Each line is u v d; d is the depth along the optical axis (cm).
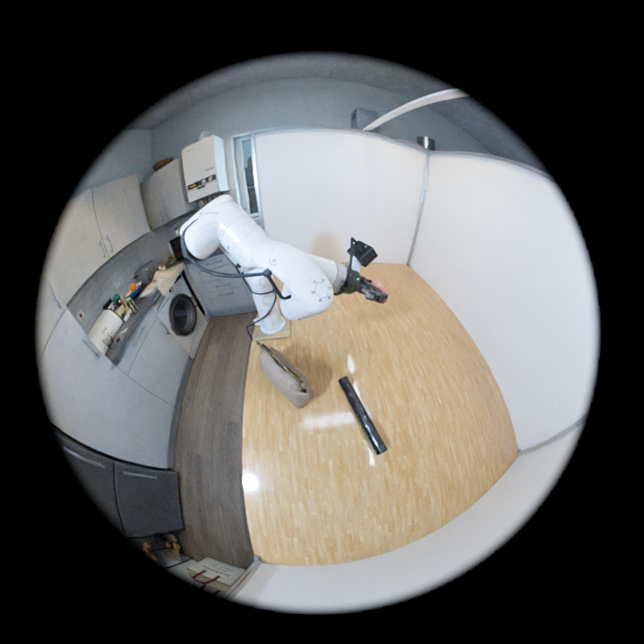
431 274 102.2
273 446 43.9
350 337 74.0
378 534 20.5
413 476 33.6
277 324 74.0
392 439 44.0
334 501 31.4
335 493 33.3
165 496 39.2
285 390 46.4
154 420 71.5
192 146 49.1
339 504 30.5
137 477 27.5
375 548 16.1
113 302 62.9
